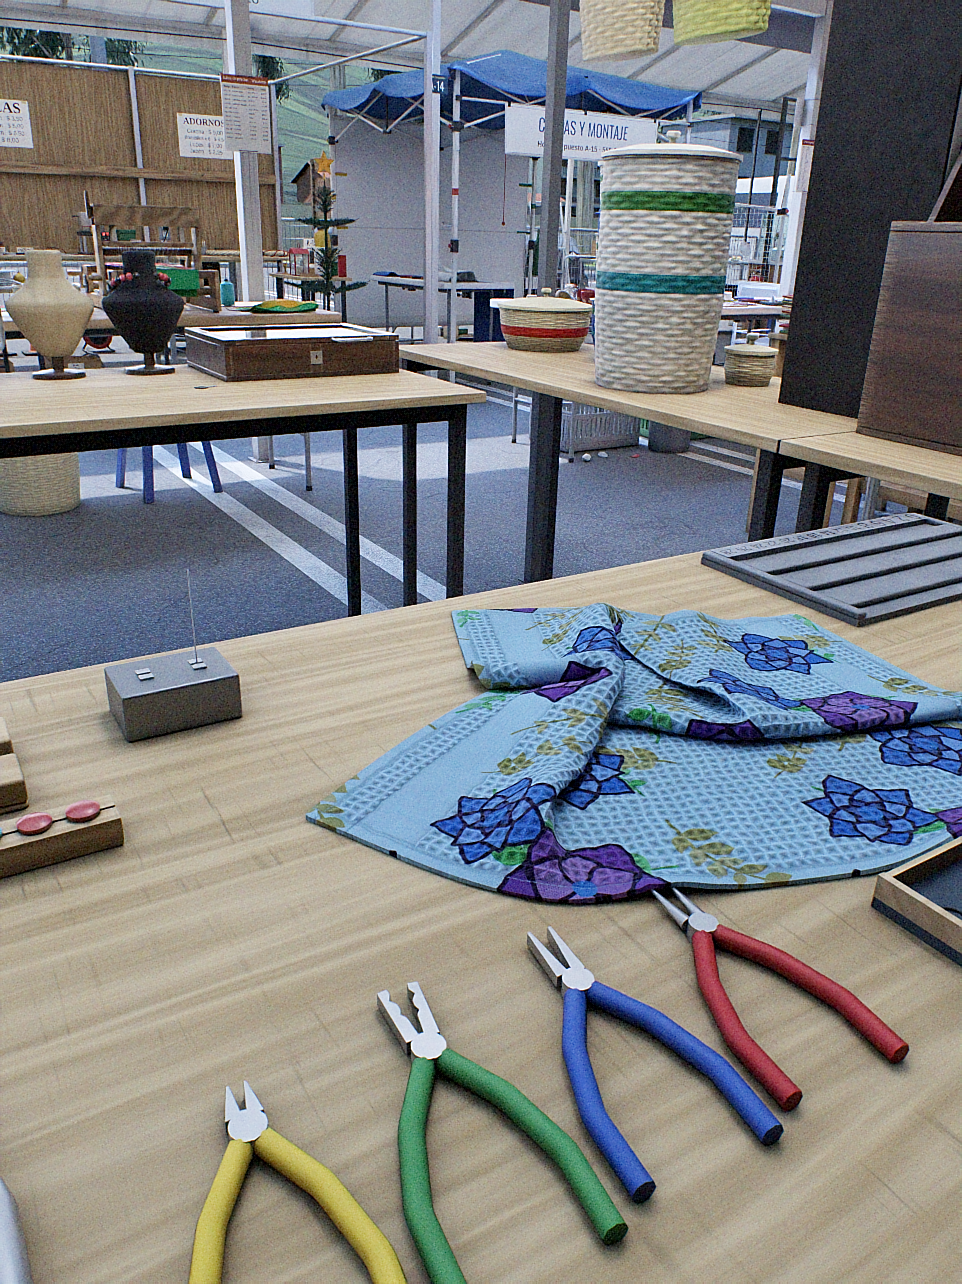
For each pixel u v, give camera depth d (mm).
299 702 615
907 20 1471
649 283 1798
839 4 1562
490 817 487
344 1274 278
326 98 7384
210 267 8740
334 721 593
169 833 479
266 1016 369
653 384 1877
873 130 1556
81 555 3307
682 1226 294
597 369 1962
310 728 584
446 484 4382
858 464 1373
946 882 449
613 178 1789
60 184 6998
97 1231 287
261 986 384
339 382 2114
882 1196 305
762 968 401
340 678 650
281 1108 330
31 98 6717
